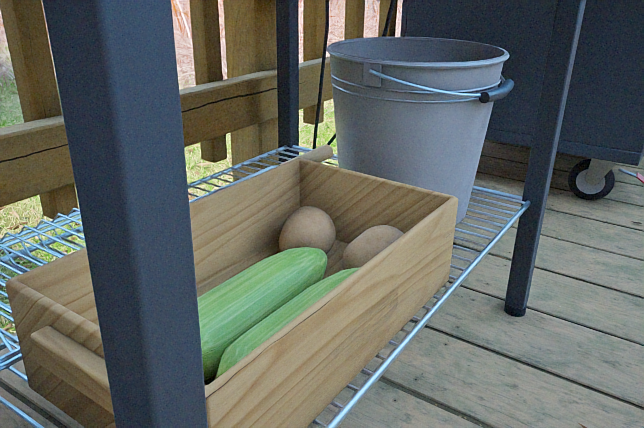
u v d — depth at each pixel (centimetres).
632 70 117.3
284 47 99.4
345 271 51.8
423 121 65.4
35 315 40.9
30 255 65.5
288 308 45.3
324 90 126.6
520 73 129.6
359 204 65.5
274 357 36.3
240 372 33.6
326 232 62.5
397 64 62.4
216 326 44.0
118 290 21.6
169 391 23.7
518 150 171.6
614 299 96.9
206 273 59.5
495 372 79.1
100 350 36.9
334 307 41.5
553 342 85.5
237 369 33.6
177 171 21.1
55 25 18.3
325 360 42.4
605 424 70.8
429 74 62.8
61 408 43.6
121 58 18.0
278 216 67.7
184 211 21.9
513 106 132.9
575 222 125.0
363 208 65.3
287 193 68.1
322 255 57.6
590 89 122.7
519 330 88.1
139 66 18.6
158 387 23.1
